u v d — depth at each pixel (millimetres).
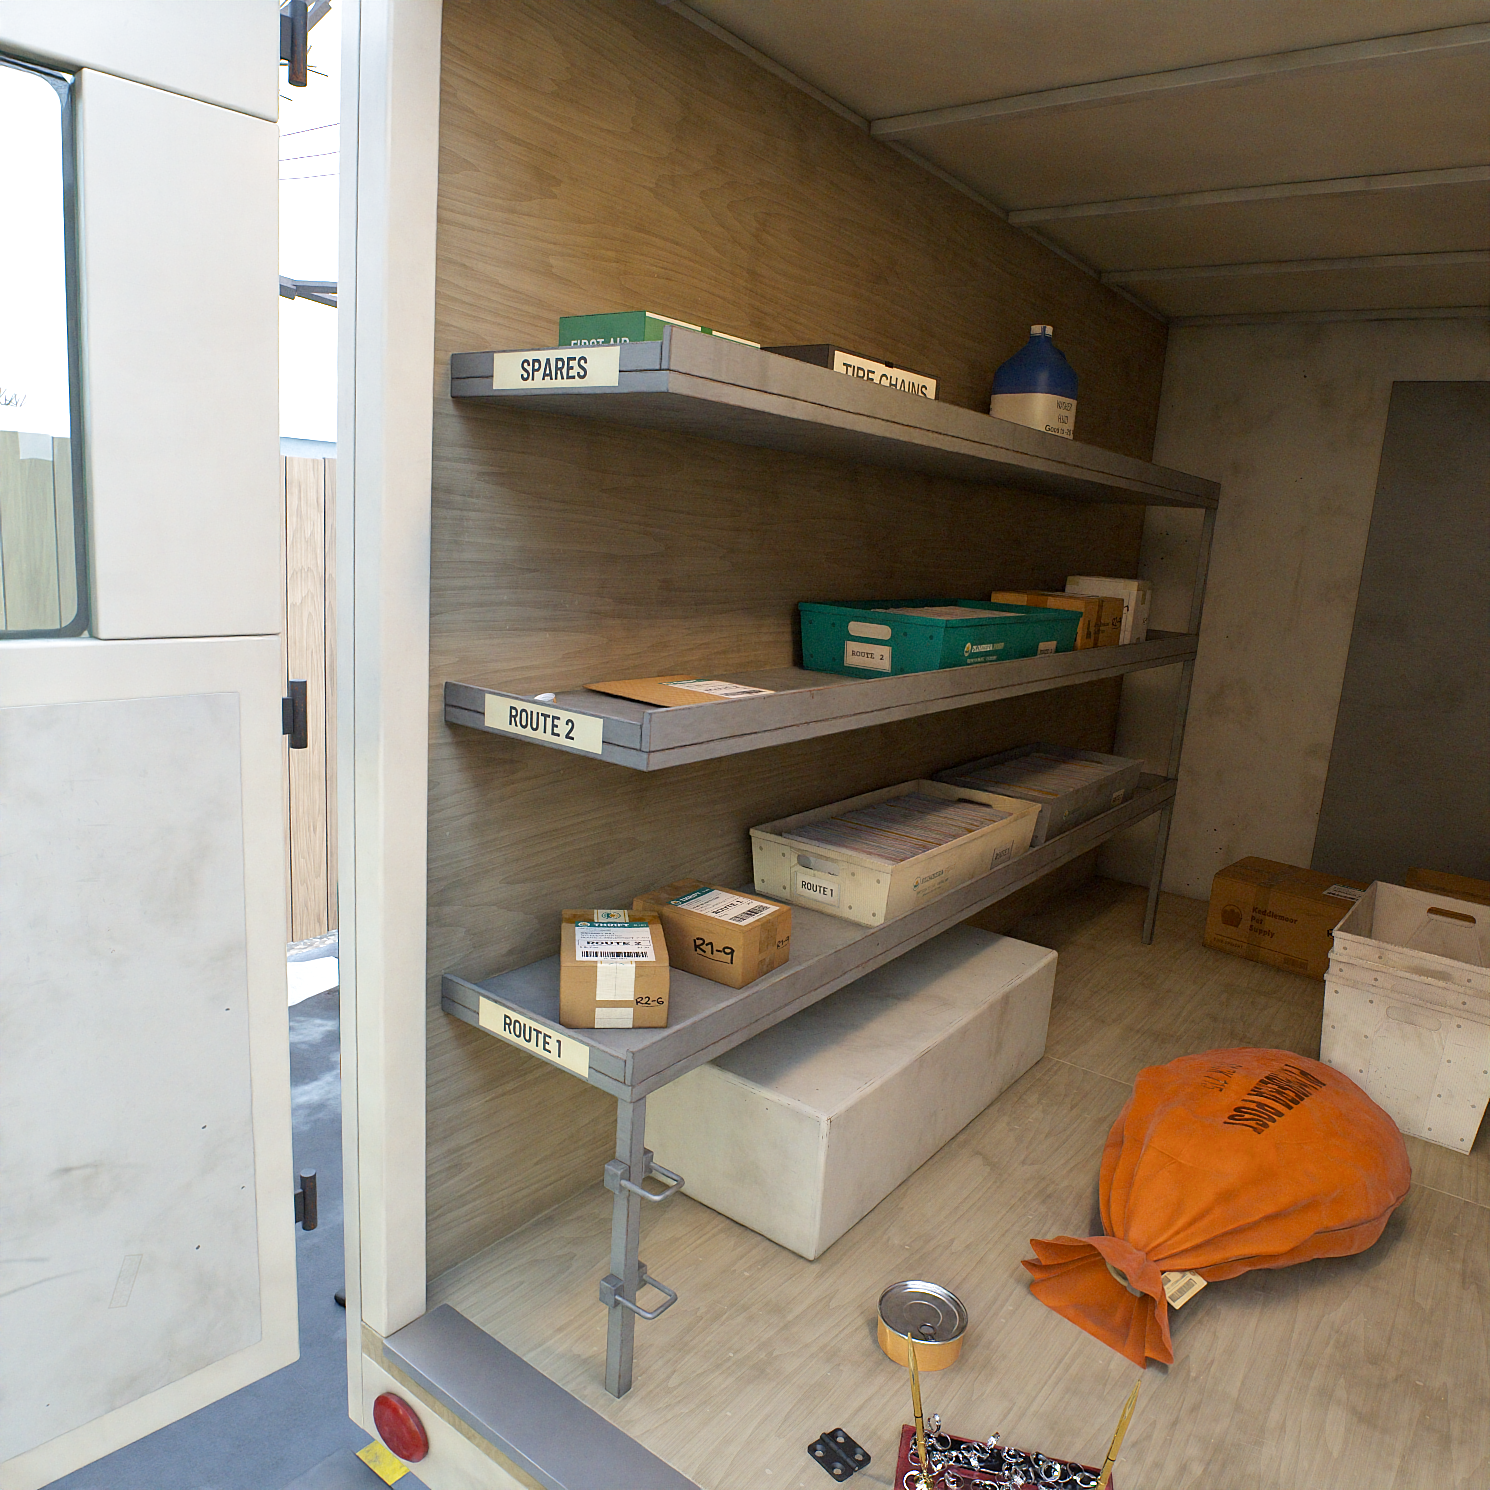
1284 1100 1730
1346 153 1871
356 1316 1467
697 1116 1751
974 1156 1969
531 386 1231
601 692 1570
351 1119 1408
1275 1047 2488
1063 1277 1620
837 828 2053
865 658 1892
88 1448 1187
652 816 1768
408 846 1325
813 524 1990
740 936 1544
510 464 1411
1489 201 2040
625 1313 1341
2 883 1027
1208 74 1575
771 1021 1497
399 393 1205
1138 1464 1311
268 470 1142
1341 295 2873
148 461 1055
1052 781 2582
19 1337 1110
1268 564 3281
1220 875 3054
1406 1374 1481
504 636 1455
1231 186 2098
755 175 1692
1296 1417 1396
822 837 1971
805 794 2130
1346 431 3110
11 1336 1104
